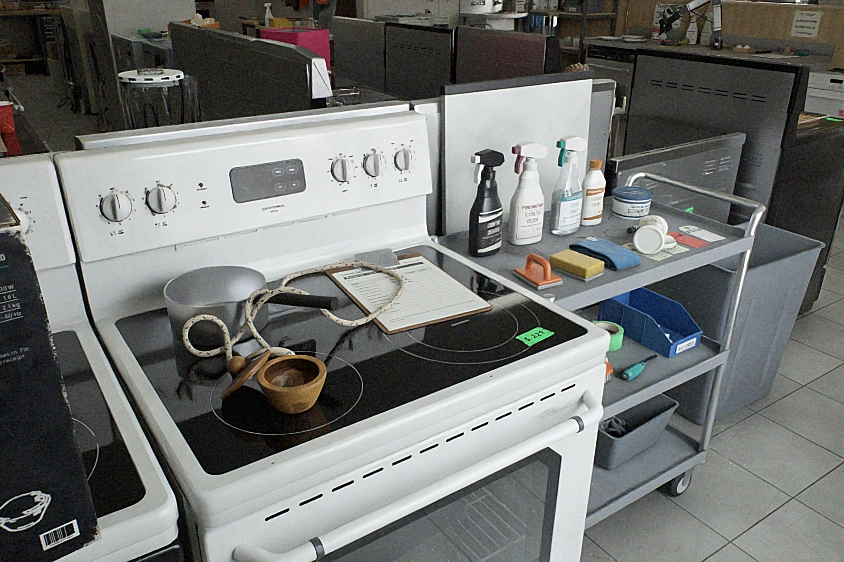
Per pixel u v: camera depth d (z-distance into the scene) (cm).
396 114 154.2
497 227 171.6
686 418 255.1
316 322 126.5
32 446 69.6
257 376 99.6
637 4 662.9
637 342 204.9
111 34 583.1
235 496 86.8
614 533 202.8
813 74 485.0
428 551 121.5
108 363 113.2
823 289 359.5
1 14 977.6
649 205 199.9
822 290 358.3
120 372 111.8
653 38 638.2
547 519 133.0
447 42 409.2
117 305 129.3
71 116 757.9
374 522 95.3
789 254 255.4
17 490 70.0
